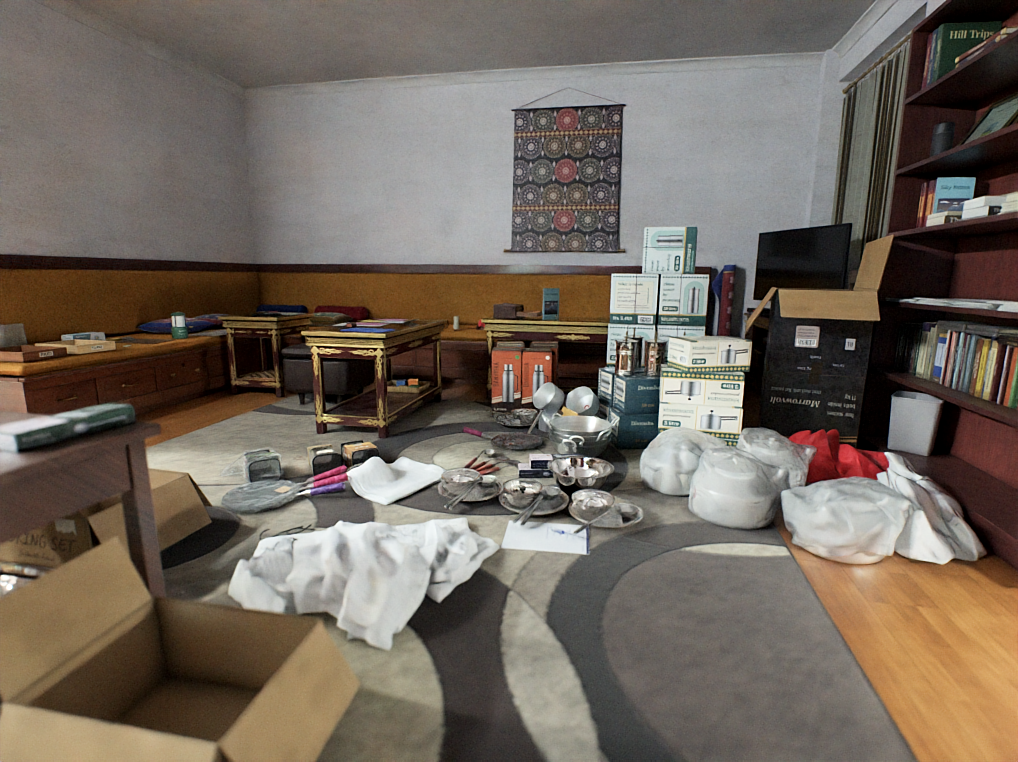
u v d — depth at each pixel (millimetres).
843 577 1670
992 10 2255
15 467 967
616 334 3350
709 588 1593
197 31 4059
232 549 1786
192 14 3789
